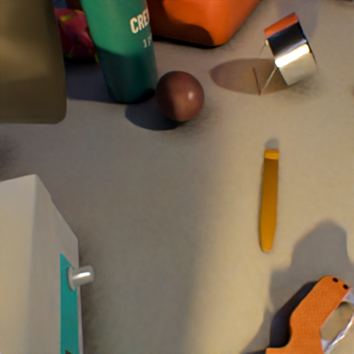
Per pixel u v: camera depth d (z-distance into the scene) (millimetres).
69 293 243
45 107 82
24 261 190
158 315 265
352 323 250
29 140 417
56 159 390
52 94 77
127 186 354
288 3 598
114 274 291
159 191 346
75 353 226
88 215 334
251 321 256
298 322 240
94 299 278
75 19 476
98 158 386
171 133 403
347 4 574
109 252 305
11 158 398
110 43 378
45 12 60
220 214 321
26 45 64
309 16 560
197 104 377
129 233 316
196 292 274
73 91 478
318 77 449
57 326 207
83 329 263
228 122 407
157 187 350
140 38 384
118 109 442
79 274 247
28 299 176
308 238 297
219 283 278
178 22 509
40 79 71
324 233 299
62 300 225
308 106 413
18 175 379
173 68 495
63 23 470
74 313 243
